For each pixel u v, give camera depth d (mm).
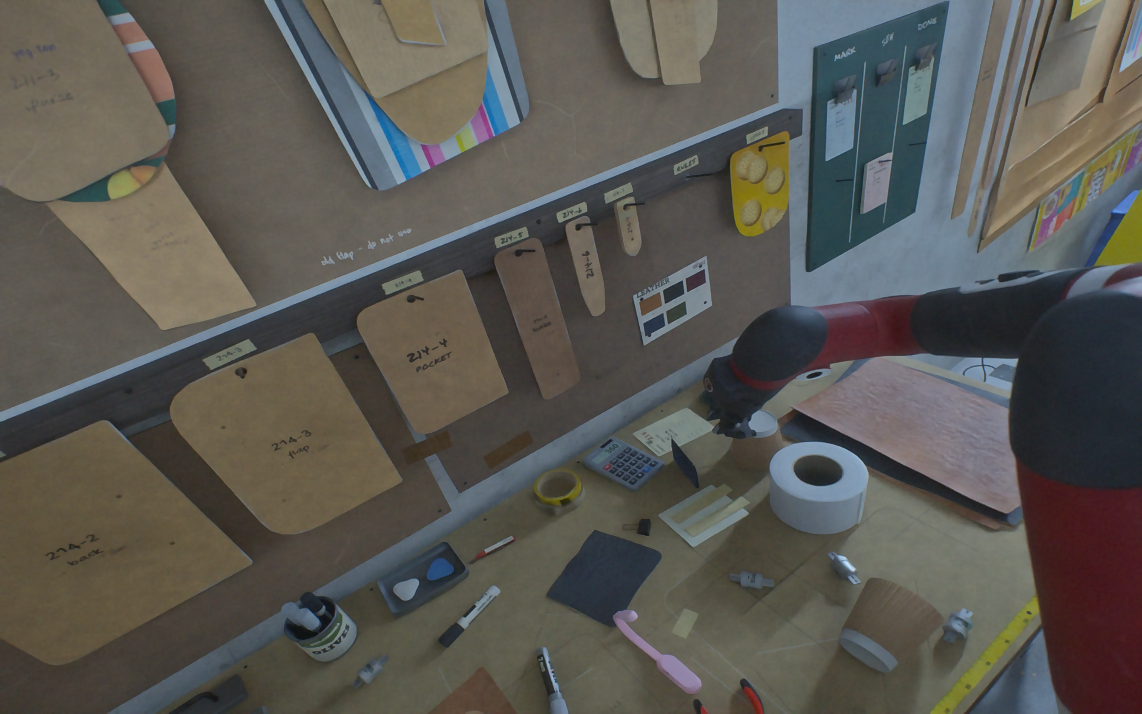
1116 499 327
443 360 967
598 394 1304
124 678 954
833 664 860
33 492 717
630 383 1350
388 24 696
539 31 874
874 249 1717
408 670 975
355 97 728
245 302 758
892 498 1078
